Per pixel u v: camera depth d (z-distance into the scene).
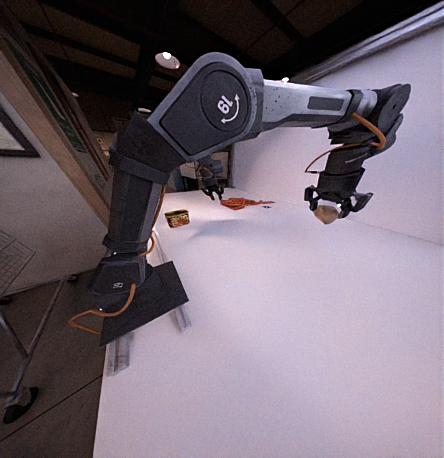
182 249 0.420
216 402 0.154
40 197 0.787
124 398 0.155
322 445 0.132
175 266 0.351
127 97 6.046
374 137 0.229
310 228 0.580
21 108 0.598
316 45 2.896
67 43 3.161
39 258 0.953
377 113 0.175
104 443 0.130
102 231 1.086
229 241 0.469
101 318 0.846
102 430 0.137
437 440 0.136
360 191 0.617
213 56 0.079
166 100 0.083
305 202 0.849
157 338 0.208
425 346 0.207
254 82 0.101
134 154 0.104
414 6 1.973
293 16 2.515
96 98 5.816
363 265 0.373
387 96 0.165
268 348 0.200
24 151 0.657
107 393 0.158
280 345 0.204
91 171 1.045
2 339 0.737
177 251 0.410
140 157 0.106
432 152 0.439
